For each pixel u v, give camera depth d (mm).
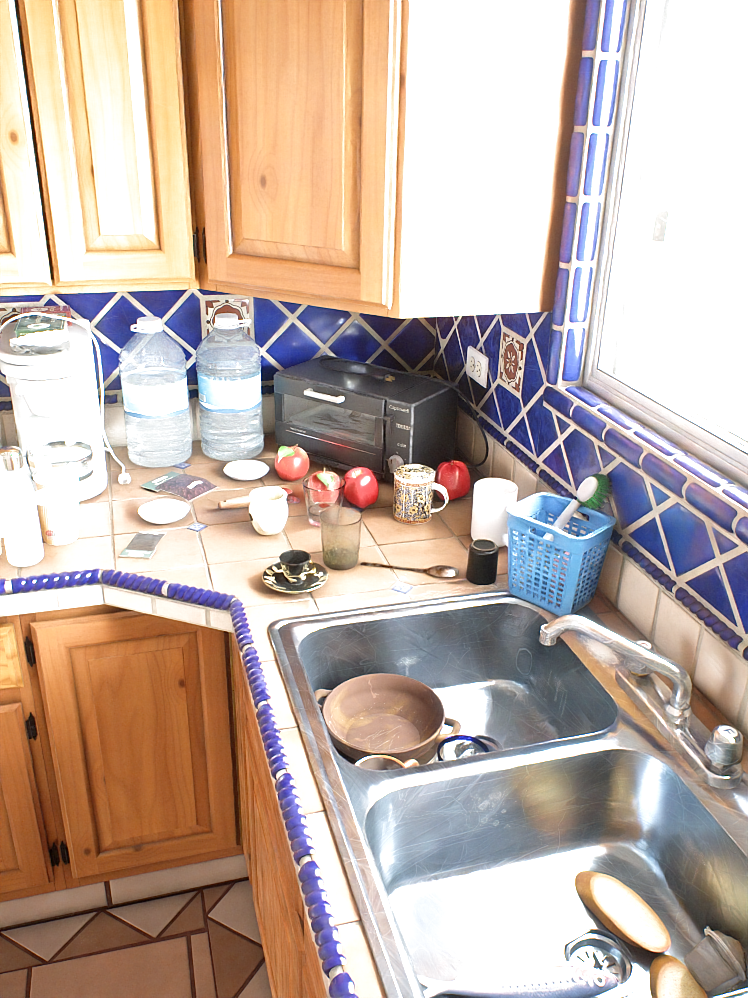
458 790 1179
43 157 1617
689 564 1342
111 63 1582
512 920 1167
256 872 1814
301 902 1250
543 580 1522
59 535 1722
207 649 1805
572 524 1574
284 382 2080
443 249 1581
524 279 1648
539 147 1551
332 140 1526
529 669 1583
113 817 1919
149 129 1652
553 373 1695
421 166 1509
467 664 1601
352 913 977
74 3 1532
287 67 1517
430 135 1492
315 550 1739
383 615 1525
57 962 1940
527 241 1618
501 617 1582
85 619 1709
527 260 1634
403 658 1559
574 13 1473
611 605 1576
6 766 1790
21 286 1702
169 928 2022
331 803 1120
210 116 1625
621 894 1182
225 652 1821
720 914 1109
